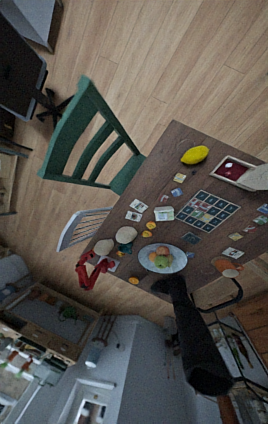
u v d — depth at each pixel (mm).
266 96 849
